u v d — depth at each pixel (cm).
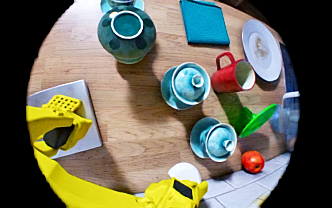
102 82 28.9
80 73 27.5
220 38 36.6
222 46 38.3
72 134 16.6
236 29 40.3
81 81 26.0
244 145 40.1
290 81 50.7
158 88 32.4
